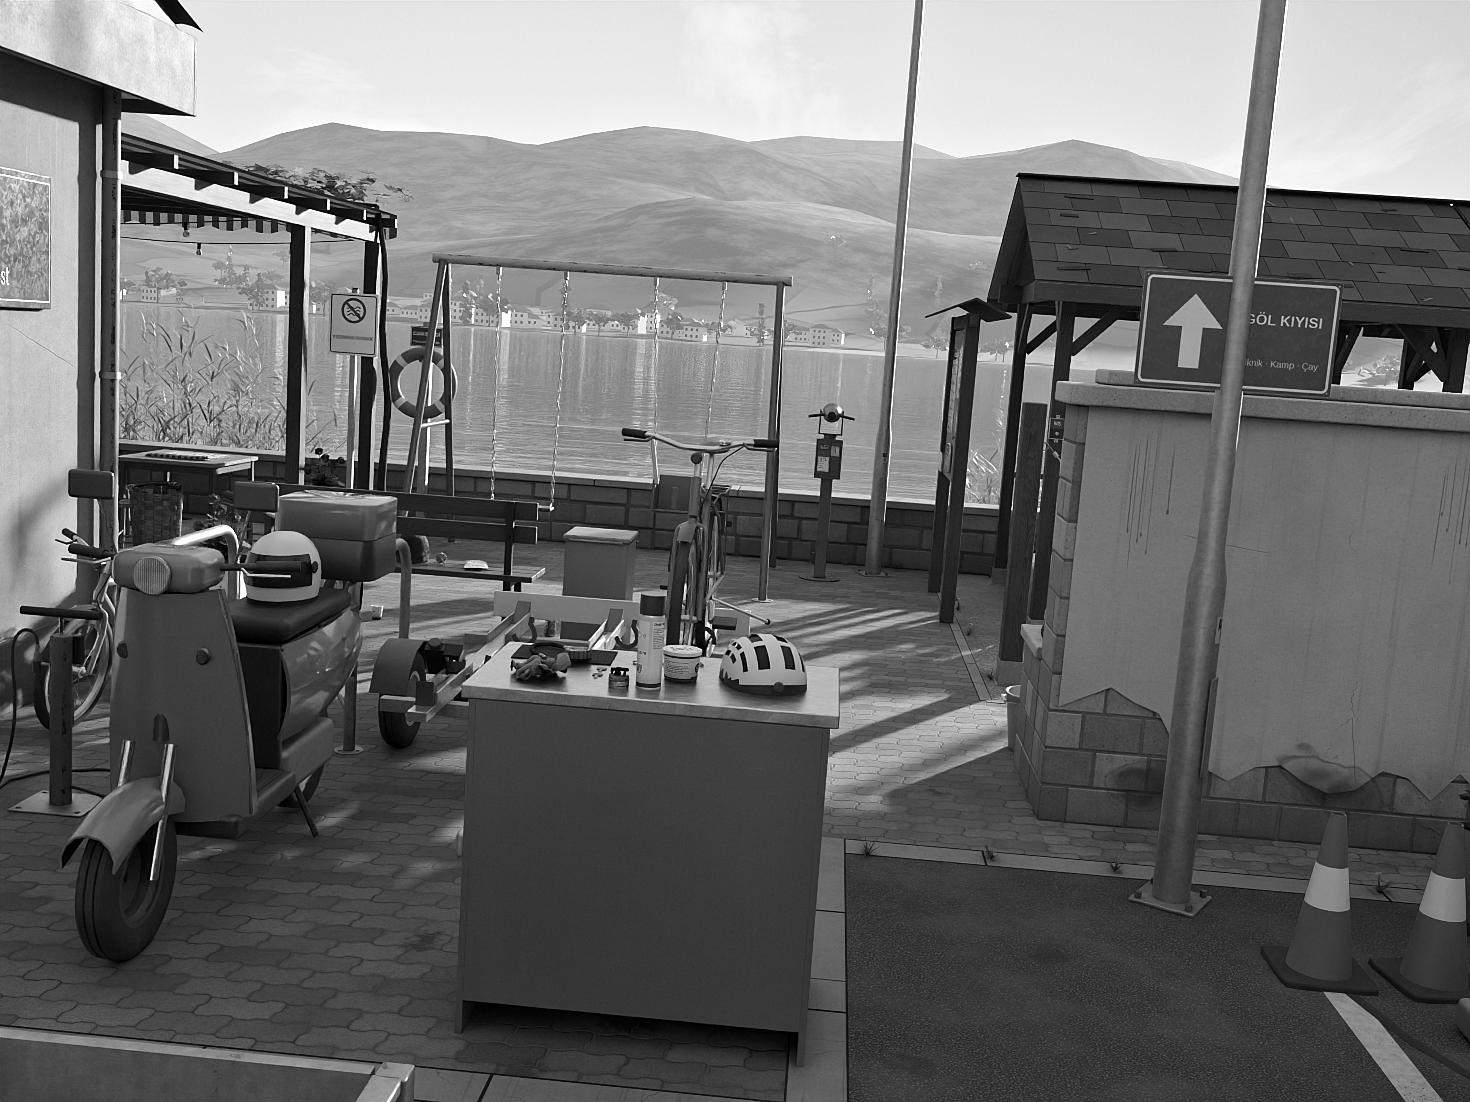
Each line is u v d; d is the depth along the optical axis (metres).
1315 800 5.572
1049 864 5.172
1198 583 4.705
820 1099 3.449
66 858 3.729
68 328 6.398
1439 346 9.178
